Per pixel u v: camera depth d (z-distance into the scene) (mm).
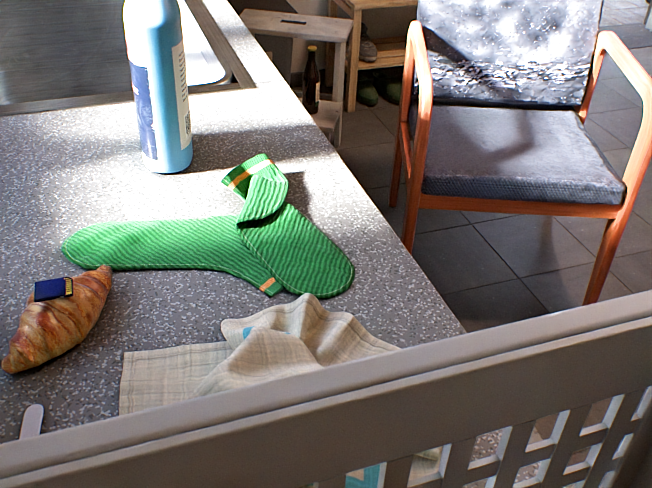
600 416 1729
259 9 2696
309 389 258
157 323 637
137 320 639
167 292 672
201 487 254
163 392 566
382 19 3138
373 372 266
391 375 265
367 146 2770
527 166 1800
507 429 309
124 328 631
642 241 2328
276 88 1045
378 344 624
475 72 2077
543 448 327
